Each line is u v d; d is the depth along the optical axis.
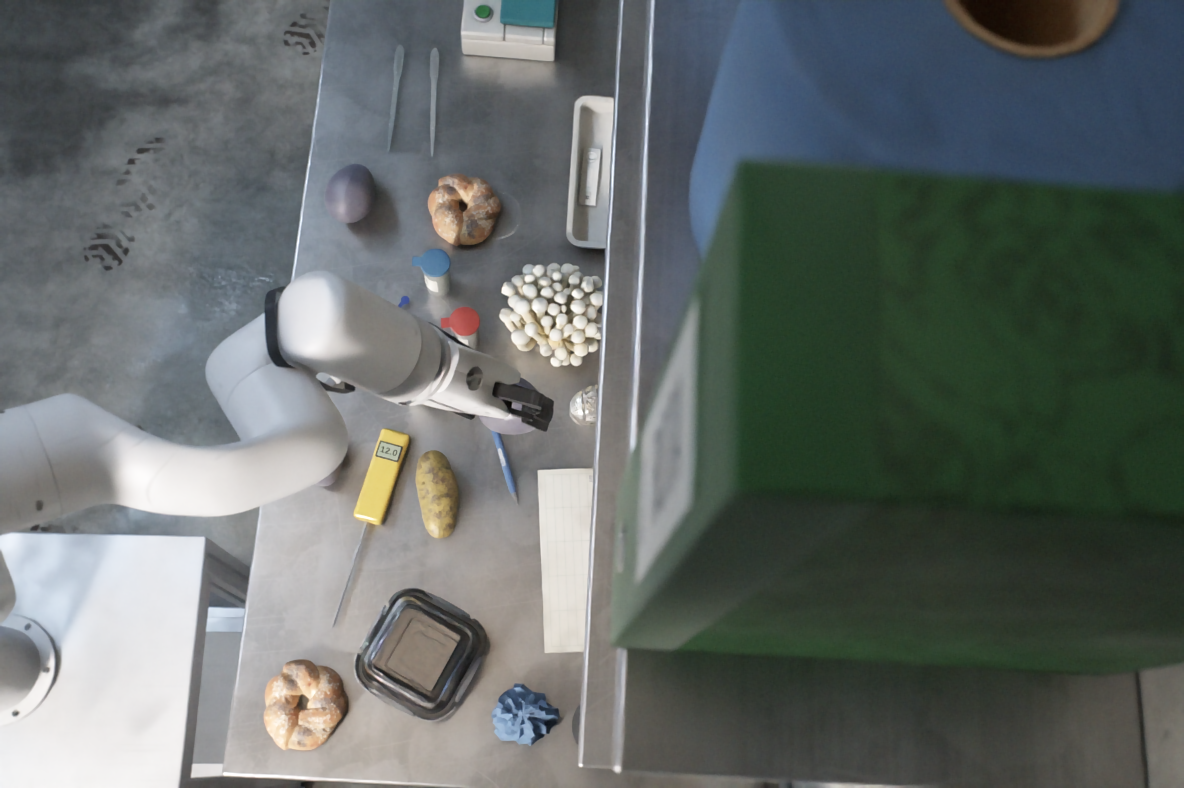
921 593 0.330
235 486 0.852
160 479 0.832
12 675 1.257
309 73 2.512
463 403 1.021
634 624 0.437
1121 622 0.366
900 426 0.228
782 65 0.408
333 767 1.258
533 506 1.356
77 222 2.376
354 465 1.356
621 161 0.979
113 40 2.502
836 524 0.245
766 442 0.225
